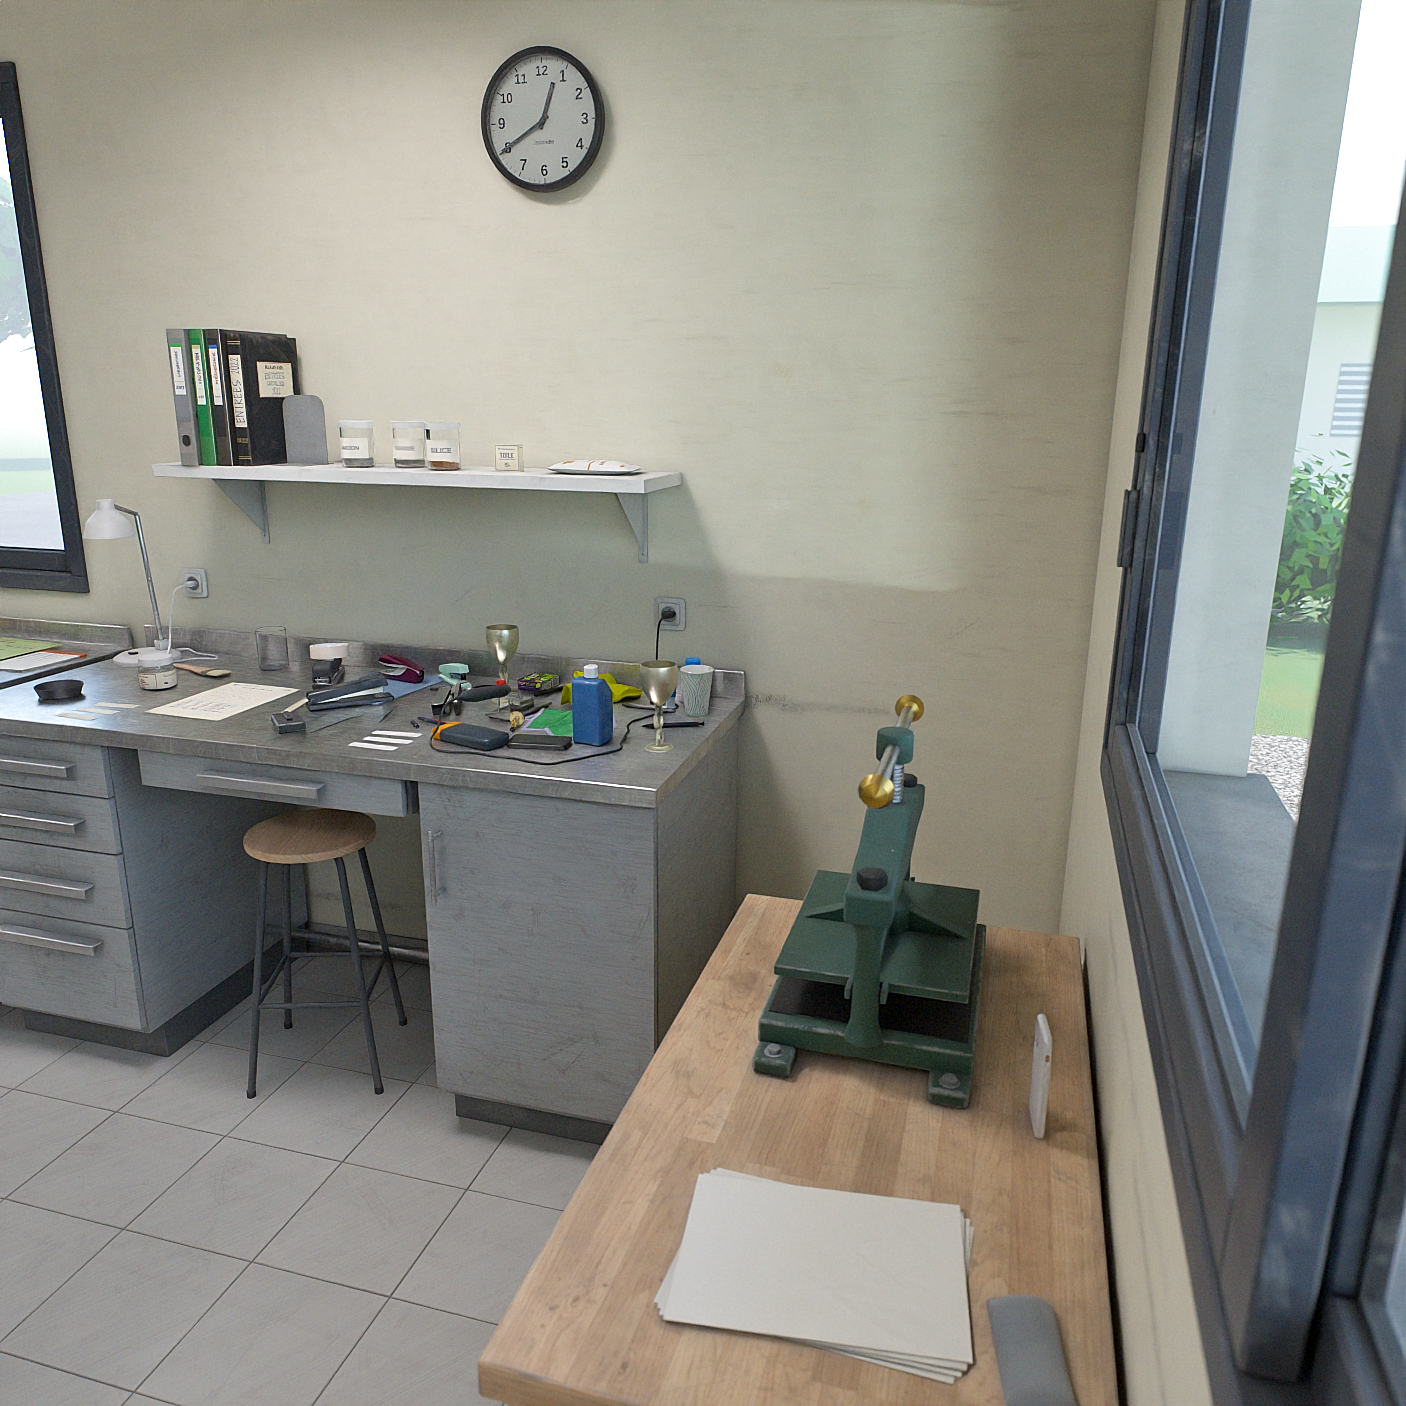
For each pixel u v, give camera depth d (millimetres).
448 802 2277
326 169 2723
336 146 2701
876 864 1498
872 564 2598
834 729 2728
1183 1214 790
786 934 1933
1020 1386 1028
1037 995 1743
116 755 2542
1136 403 1862
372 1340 1967
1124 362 2193
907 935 1650
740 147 2443
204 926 2876
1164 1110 905
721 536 2682
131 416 3064
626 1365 1072
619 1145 1386
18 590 3334
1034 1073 1426
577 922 2265
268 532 3032
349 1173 2386
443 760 2269
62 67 2851
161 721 2517
